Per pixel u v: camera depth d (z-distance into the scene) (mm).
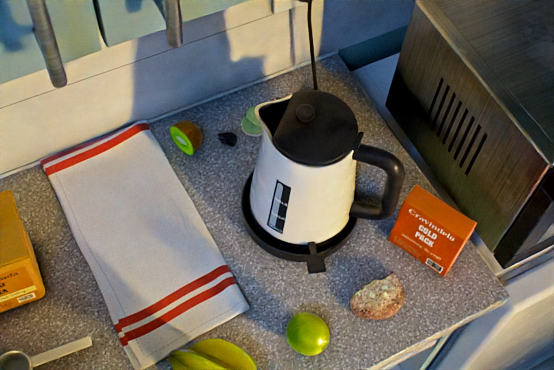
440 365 1476
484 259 1194
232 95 1265
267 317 1059
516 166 1035
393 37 1393
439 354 1490
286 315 1063
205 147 1207
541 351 1738
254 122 1226
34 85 1039
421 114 1220
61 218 1125
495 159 1075
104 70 1082
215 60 1186
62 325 1038
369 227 1145
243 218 1124
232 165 1191
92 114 1147
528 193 1033
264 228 1095
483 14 1103
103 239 1107
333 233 1089
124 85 1129
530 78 1042
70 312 1048
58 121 1122
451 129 1153
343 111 981
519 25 1095
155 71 1138
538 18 1105
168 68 1147
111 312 1050
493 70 1047
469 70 1053
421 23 1120
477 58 1057
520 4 1118
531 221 1050
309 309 1069
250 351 1032
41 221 1121
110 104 1149
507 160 1049
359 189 1180
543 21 1102
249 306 1059
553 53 1068
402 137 1312
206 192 1162
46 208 1133
